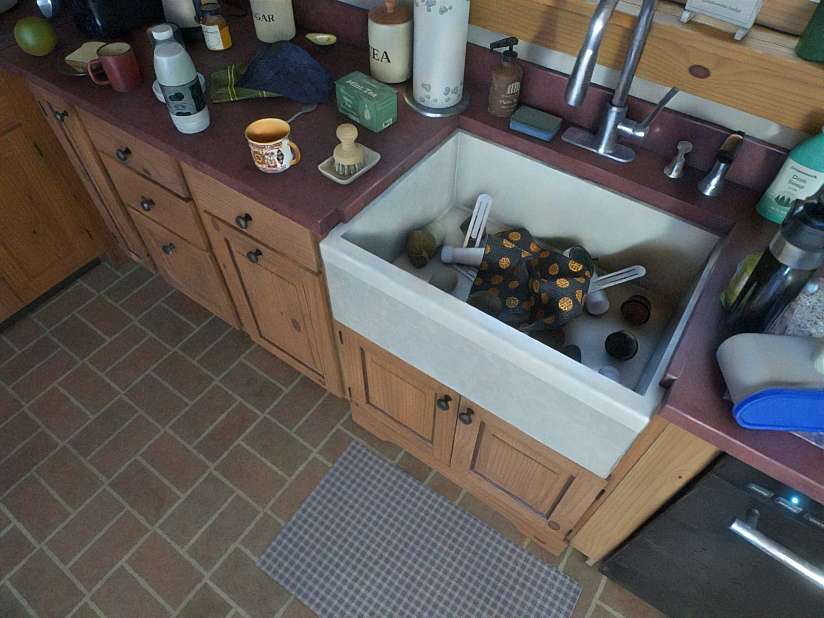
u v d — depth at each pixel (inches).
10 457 66.36
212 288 68.88
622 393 33.96
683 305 42.25
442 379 45.05
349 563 59.20
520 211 53.84
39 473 65.16
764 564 37.35
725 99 41.42
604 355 46.29
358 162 44.06
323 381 66.23
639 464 40.03
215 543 60.49
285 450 67.66
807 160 37.81
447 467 61.60
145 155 53.86
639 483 41.67
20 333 78.36
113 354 76.30
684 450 35.94
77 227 77.13
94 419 69.88
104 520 61.82
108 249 84.06
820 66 35.75
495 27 48.70
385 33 50.29
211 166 45.60
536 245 52.05
